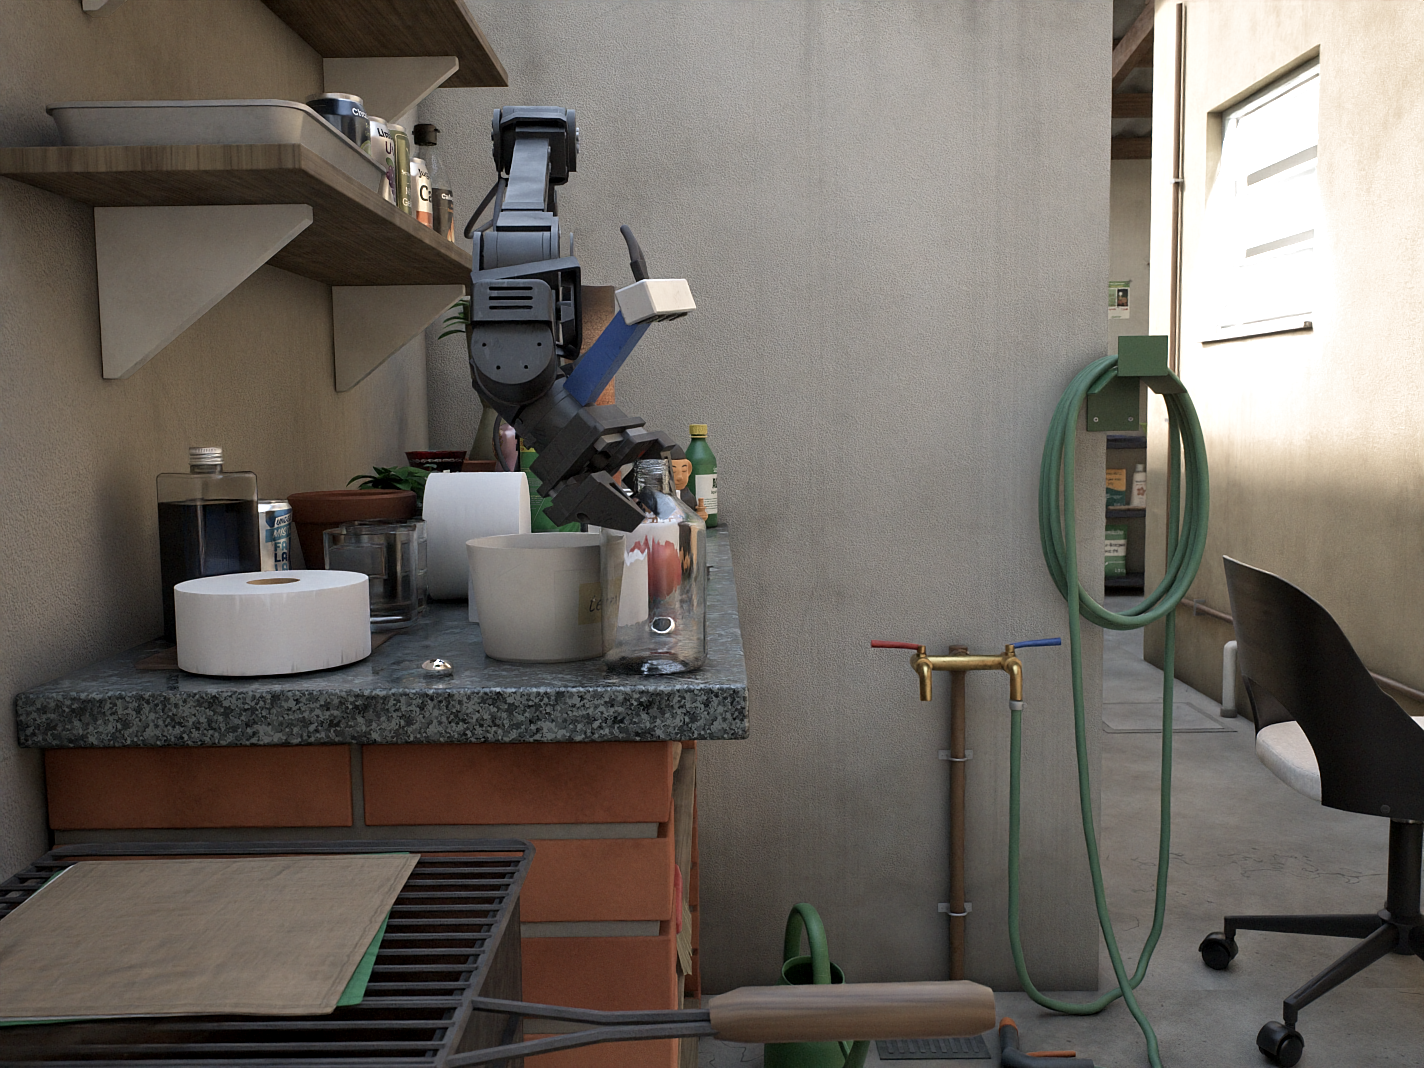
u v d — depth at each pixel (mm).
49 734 902
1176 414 2168
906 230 2192
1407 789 1938
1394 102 3326
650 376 2217
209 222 1029
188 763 934
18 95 921
